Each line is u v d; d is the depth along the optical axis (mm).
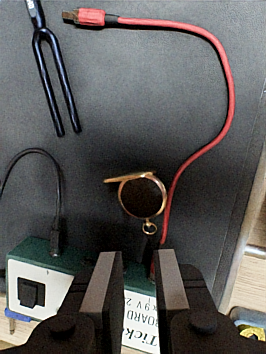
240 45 195
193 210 237
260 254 244
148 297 227
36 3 209
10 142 258
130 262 258
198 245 245
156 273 80
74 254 259
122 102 225
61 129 237
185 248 248
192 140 221
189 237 245
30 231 282
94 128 236
